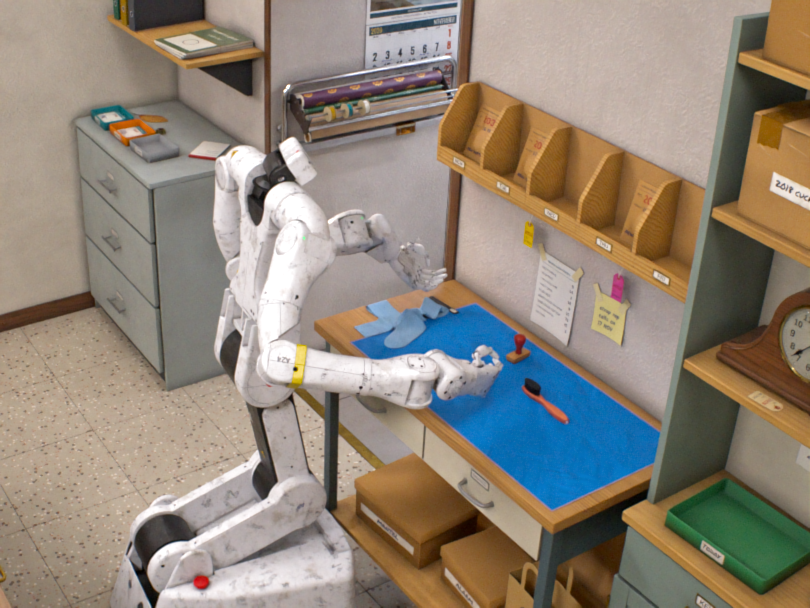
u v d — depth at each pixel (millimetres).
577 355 2926
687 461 2435
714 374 2204
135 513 3694
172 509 3021
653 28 2424
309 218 2448
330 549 3094
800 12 1824
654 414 2735
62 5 4192
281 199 2516
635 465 2549
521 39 2796
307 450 4040
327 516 3239
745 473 2500
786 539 2334
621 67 2536
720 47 2284
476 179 2889
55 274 4678
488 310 3138
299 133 4109
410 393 2440
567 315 2915
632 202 2585
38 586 3369
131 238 4175
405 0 4114
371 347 2942
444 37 4295
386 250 3001
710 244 2136
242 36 3988
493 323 3075
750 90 2008
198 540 2910
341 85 4104
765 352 2140
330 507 3332
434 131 4472
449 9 4248
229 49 3913
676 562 2316
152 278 4087
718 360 2250
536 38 2749
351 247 2920
